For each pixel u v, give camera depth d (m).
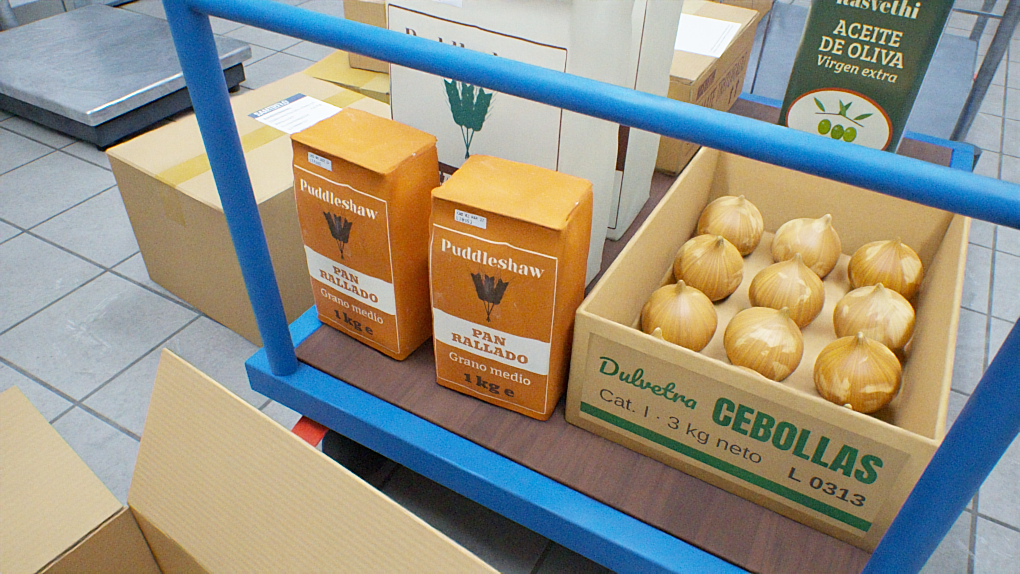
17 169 1.358
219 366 0.983
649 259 0.738
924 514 0.409
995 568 0.788
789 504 0.585
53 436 0.591
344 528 0.480
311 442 0.718
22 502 0.560
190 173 0.942
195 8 0.473
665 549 0.570
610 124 0.703
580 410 0.647
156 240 1.031
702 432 0.589
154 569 0.643
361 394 0.685
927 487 0.401
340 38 0.426
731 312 0.785
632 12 0.725
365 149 0.617
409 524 0.454
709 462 0.603
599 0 0.604
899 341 0.707
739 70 1.158
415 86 0.684
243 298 0.963
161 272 1.077
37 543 0.551
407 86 0.690
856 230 0.851
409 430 0.654
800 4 2.267
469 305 0.611
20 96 1.411
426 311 0.718
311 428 0.728
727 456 0.590
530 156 0.654
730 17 1.122
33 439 0.583
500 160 0.603
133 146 0.992
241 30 1.941
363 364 0.715
